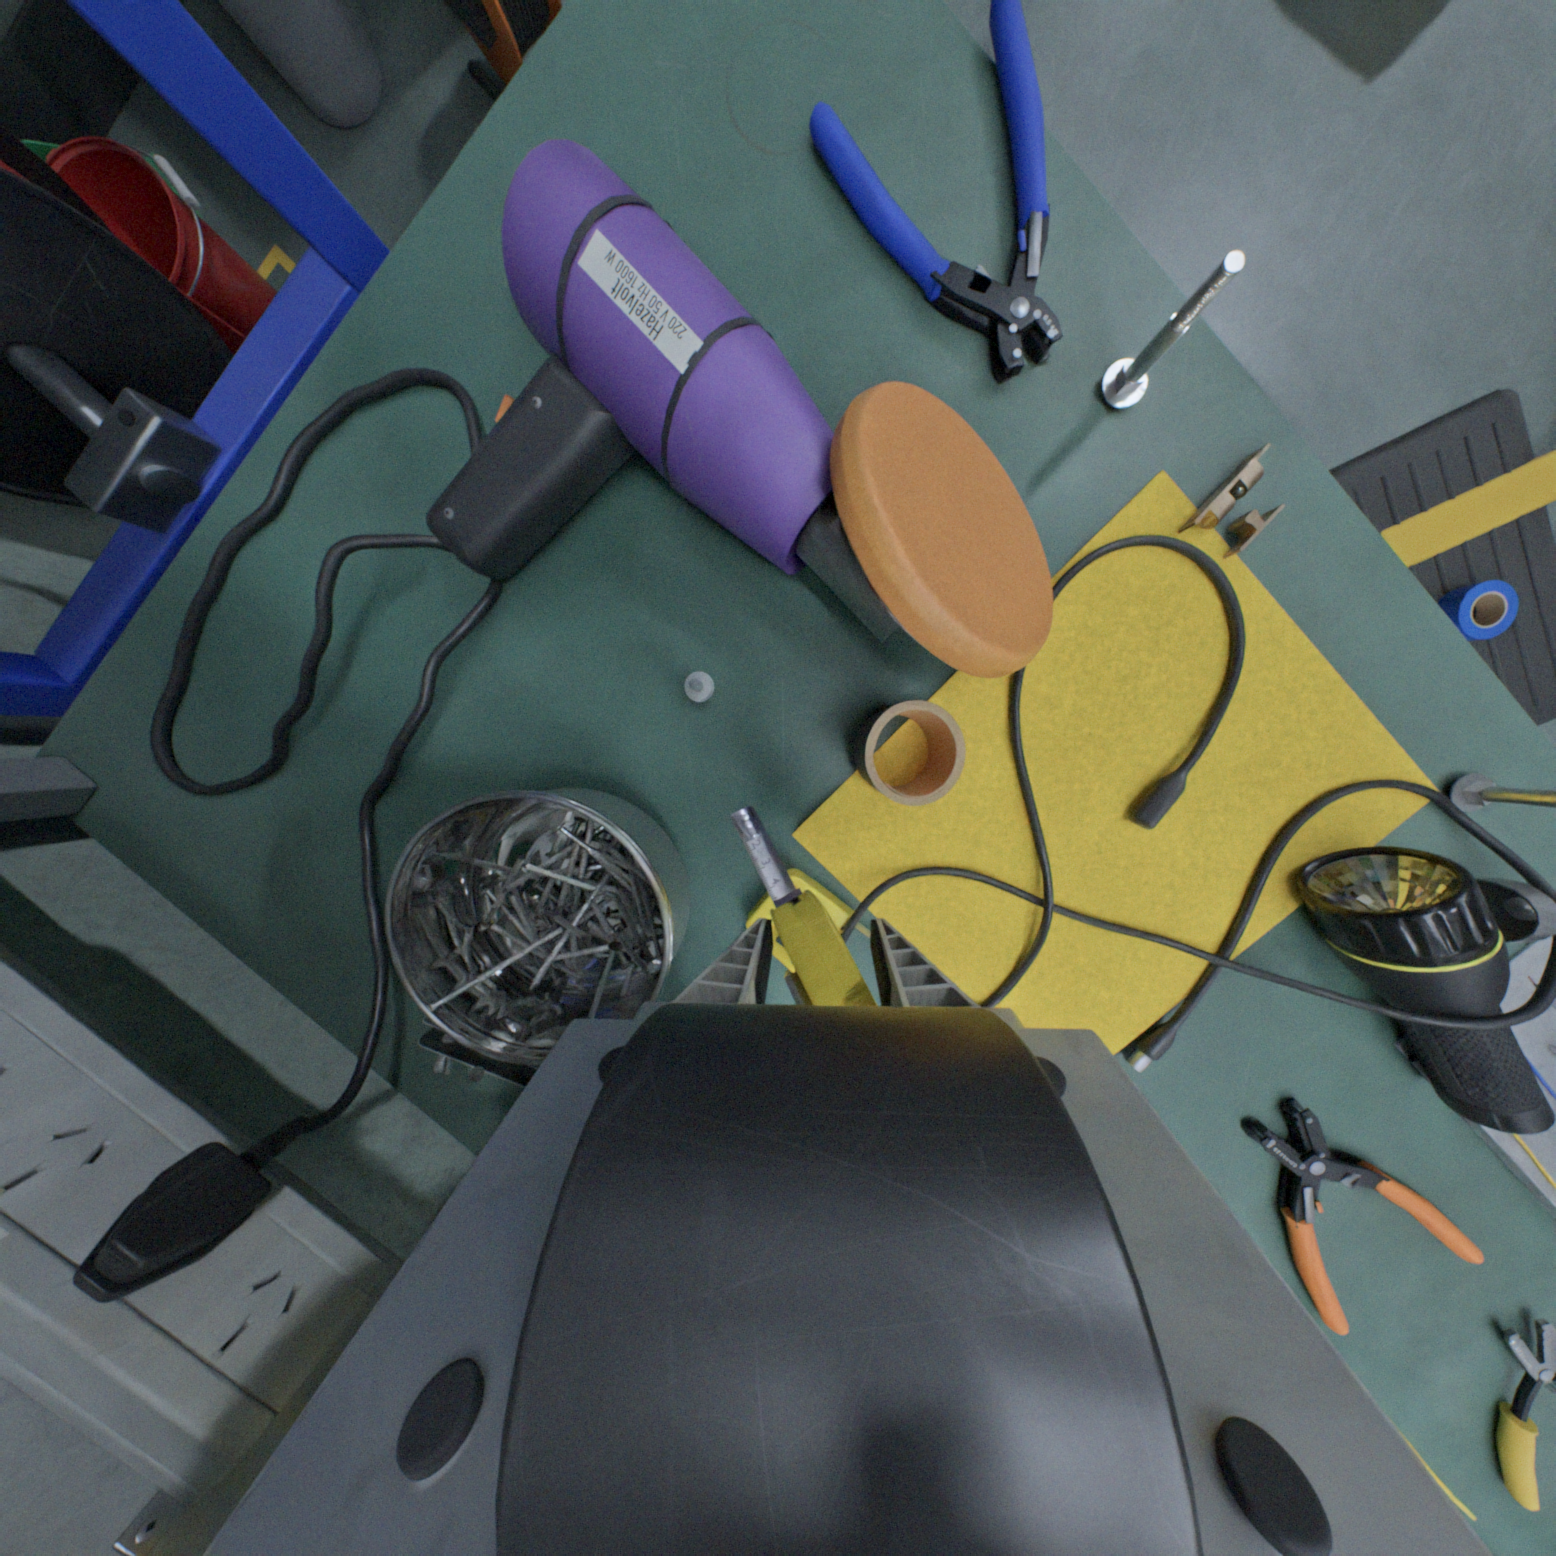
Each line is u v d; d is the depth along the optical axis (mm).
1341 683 253
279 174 226
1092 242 230
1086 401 240
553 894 281
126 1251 152
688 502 252
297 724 277
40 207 239
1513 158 868
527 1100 65
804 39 221
